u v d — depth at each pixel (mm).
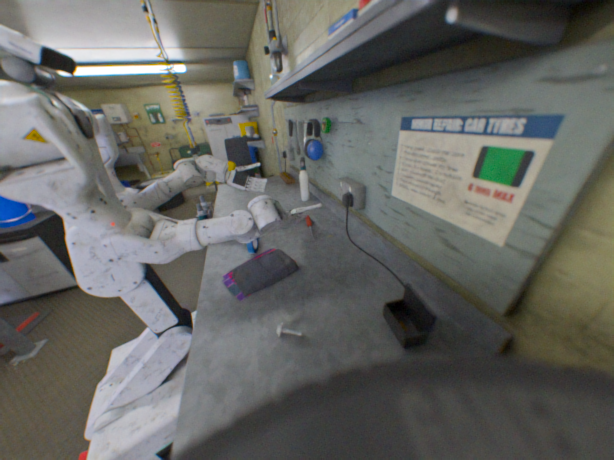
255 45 2136
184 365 1109
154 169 5229
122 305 1809
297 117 1299
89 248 573
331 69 490
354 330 494
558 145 274
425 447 95
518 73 294
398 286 603
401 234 613
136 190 865
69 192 406
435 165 453
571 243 295
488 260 392
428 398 111
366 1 365
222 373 433
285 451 98
